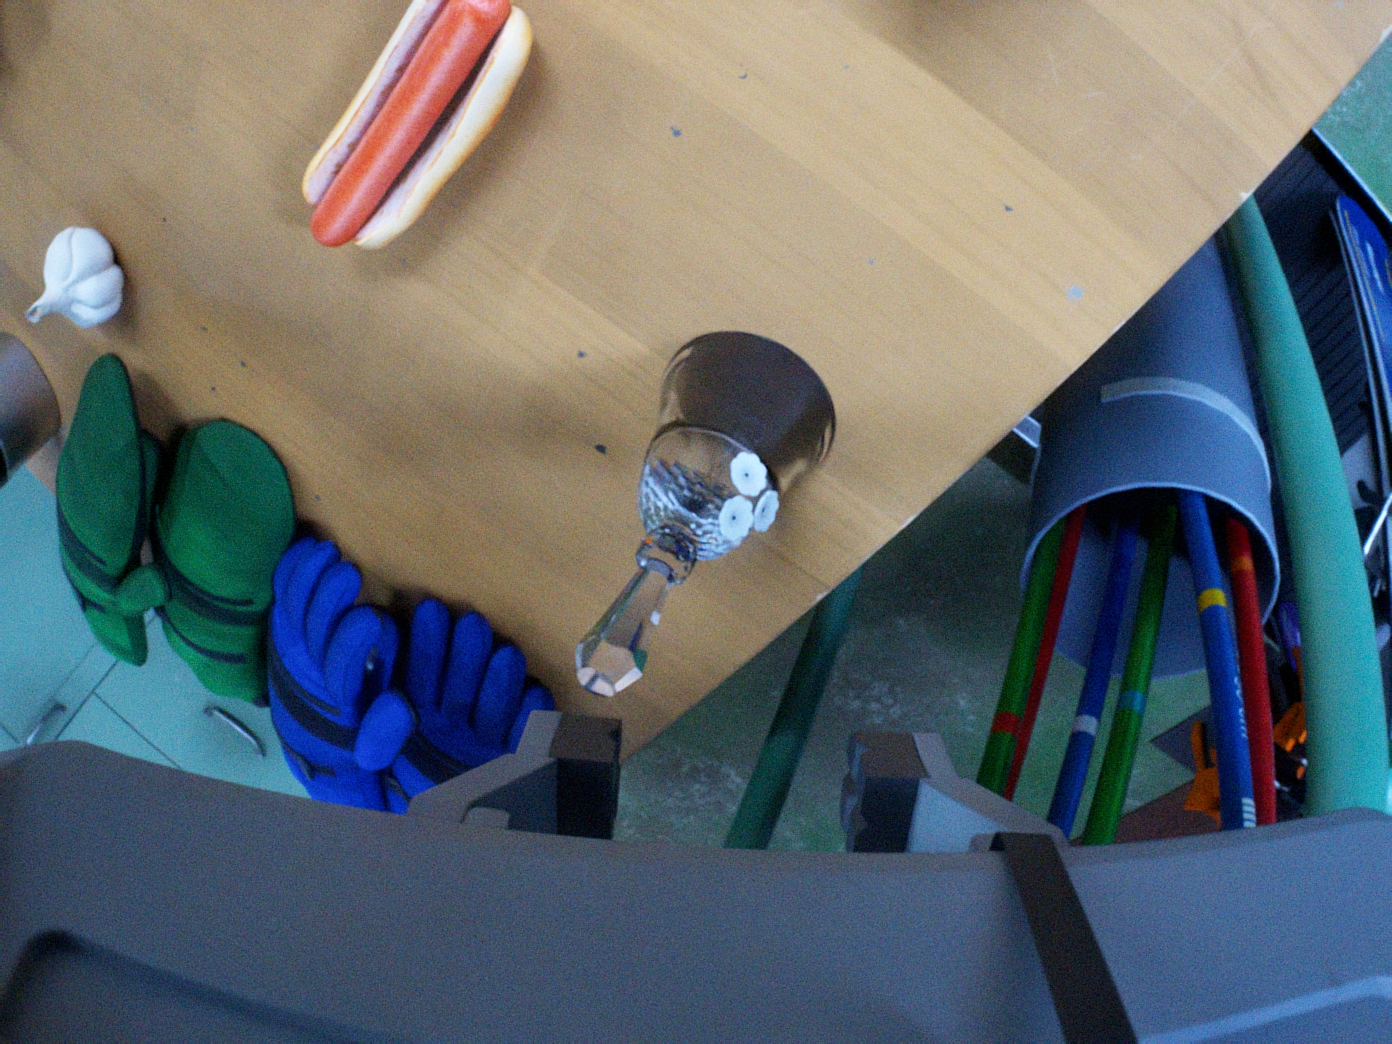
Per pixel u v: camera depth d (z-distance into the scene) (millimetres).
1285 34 225
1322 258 806
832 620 653
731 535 317
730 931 89
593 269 365
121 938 71
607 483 430
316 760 560
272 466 497
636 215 344
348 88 351
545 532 465
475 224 370
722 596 448
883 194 307
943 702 1586
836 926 91
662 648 487
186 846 89
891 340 339
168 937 73
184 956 72
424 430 452
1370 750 177
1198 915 88
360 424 467
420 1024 71
